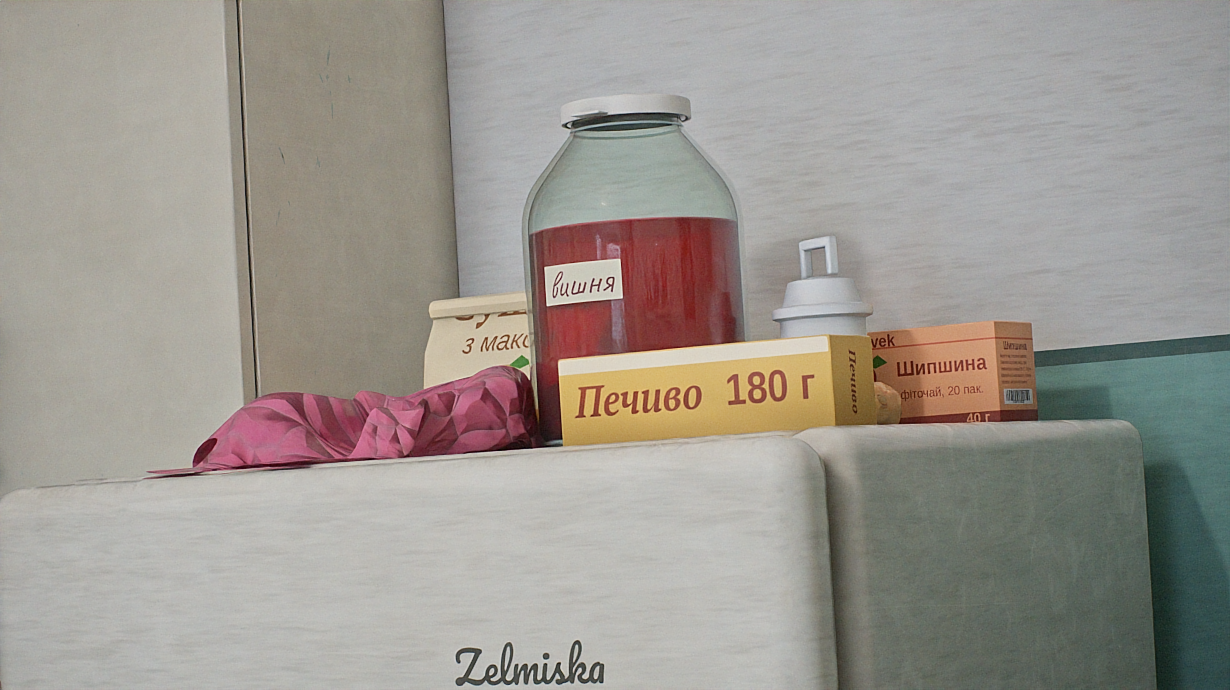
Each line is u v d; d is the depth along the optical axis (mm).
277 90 2064
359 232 2143
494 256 2245
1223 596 1923
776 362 1597
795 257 2105
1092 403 1978
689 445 1448
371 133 2169
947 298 2039
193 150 2027
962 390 1844
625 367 1654
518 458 1500
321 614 1552
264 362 2022
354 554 1541
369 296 2147
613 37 2192
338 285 2112
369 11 2180
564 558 1470
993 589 1620
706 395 1623
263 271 2030
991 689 1605
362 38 2168
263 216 2036
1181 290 1945
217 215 2014
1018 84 2013
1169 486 1946
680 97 1849
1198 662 1931
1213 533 1928
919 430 1560
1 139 2128
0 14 2133
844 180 2085
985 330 1835
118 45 2068
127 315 2056
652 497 1443
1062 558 1725
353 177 2142
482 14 2257
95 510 1643
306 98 2096
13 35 2125
